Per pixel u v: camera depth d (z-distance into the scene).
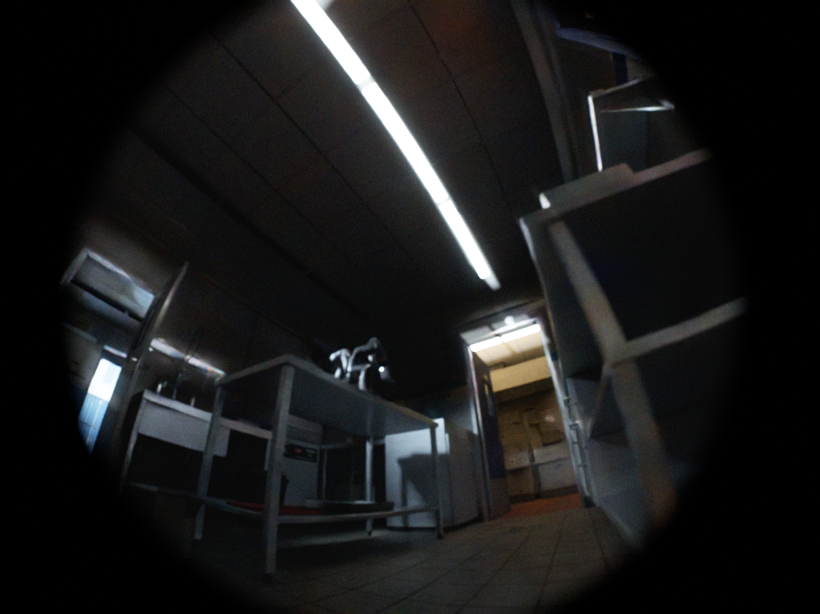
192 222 2.602
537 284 3.394
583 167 1.750
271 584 0.673
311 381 1.329
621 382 0.388
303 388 1.409
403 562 1.090
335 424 2.046
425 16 1.372
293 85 1.700
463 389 3.234
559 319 0.957
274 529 0.800
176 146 1.914
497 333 3.365
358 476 3.303
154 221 2.509
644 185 0.509
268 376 1.284
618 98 0.750
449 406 3.214
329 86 1.742
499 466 3.068
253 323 3.719
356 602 0.609
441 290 3.732
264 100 1.760
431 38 1.497
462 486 2.301
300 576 0.807
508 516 2.496
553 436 4.724
